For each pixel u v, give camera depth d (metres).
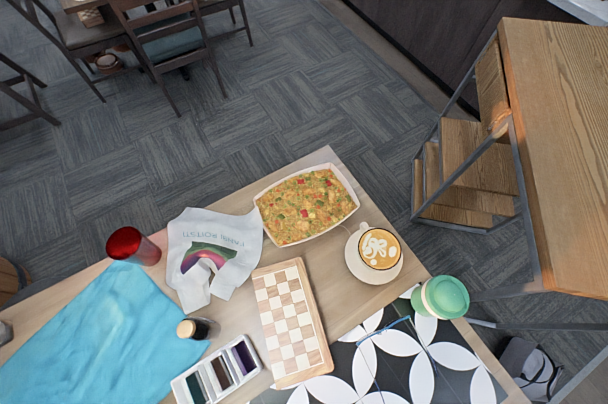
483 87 1.080
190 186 1.835
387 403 0.569
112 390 0.579
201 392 0.542
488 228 1.656
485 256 1.636
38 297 0.660
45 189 1.823
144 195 1.805
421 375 0.591
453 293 0.521
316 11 2.684
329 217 0.694
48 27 2.559
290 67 2.334
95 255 1.631
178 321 0.637
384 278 0.669
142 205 1.774
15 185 1.835
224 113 2.110
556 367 1.170
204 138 2.007
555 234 0.665
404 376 0.590
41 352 0.609
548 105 0.846
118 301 0.652
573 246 0.652
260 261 0.699
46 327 0.630
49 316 0.642
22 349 0.612
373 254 0.633
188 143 1.988
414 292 0.630
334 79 2.272
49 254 1.634
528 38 0.984
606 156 0.764
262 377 0.591
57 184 1.840
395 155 1.947
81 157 1.934
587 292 0.608
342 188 0.739
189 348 0.612
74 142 1.991
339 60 2.374
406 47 2.273
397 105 2.151
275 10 2.690
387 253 0.634
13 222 1.721
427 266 1.610
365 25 2.590
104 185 1.837
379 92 2.211
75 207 1.767
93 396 0.575
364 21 2.617
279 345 0.576
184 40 1.767
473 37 1.772
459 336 0.624
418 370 0.595
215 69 1.936
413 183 1.800
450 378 0.589
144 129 2.044
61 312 0.644
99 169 1.892
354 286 0.674
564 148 0.775
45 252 1.639
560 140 0.788
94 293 0.661
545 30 1.004
